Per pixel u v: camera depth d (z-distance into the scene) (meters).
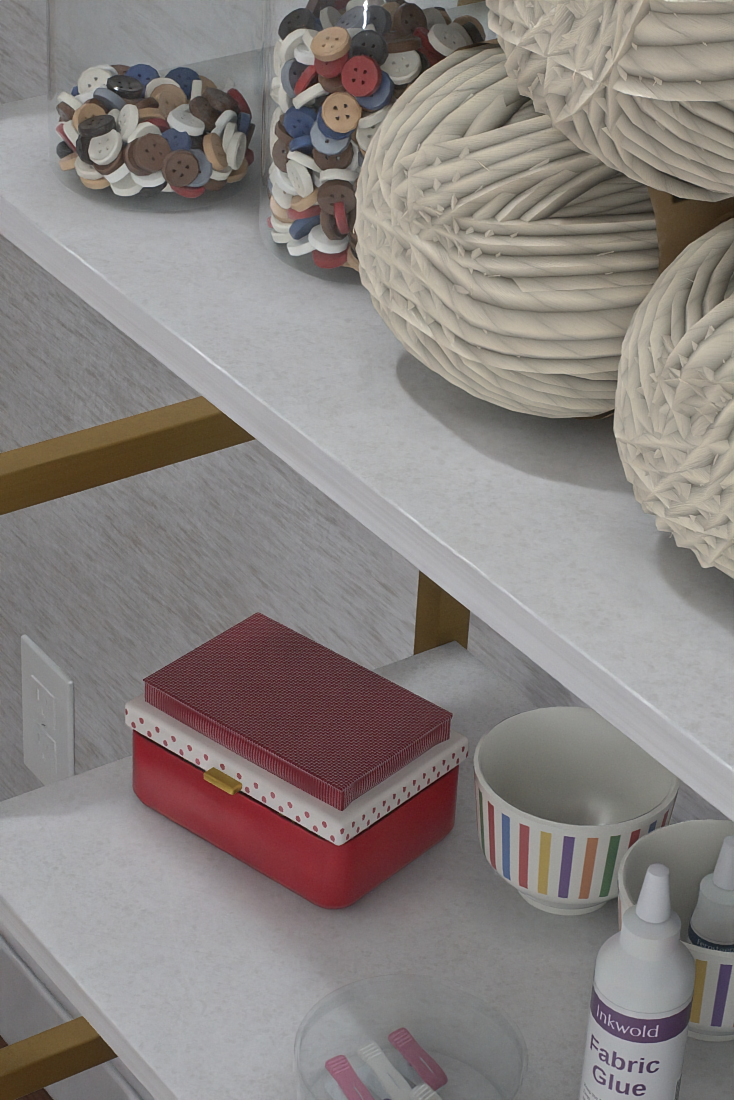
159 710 1.249
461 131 0.854
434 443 0.887
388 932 1.209
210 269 0.983
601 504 0.860
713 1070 1.145
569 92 0.770
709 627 0.804
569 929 1.217
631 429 0.802
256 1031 1.152
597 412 0.886
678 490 0.791
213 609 1.748
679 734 0.762
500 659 1.485
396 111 0.880
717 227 0.804
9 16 1.758
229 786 1.215
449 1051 1.147
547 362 0.853
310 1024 1.157
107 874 1.234
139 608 1.836
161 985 1.173
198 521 1.732
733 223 0.799
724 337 0.764
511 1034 1.158
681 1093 1.132
